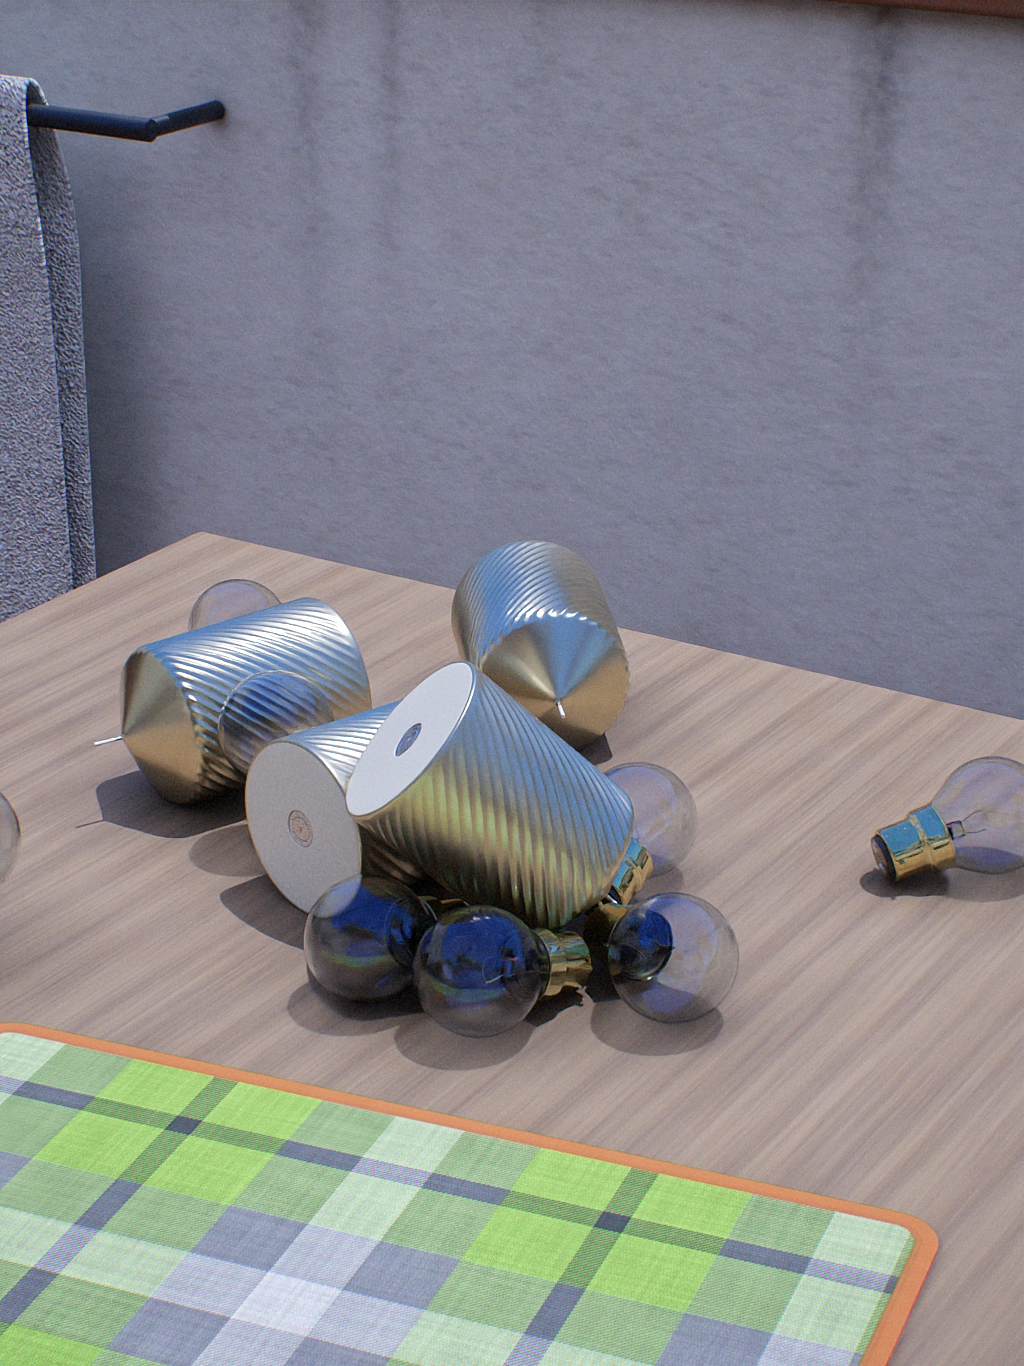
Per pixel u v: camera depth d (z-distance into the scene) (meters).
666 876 1.053
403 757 0.957
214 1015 0.955
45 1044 0.933
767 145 1.447
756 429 1.510
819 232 1.447
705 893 1.039
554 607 1.131
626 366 1.542
